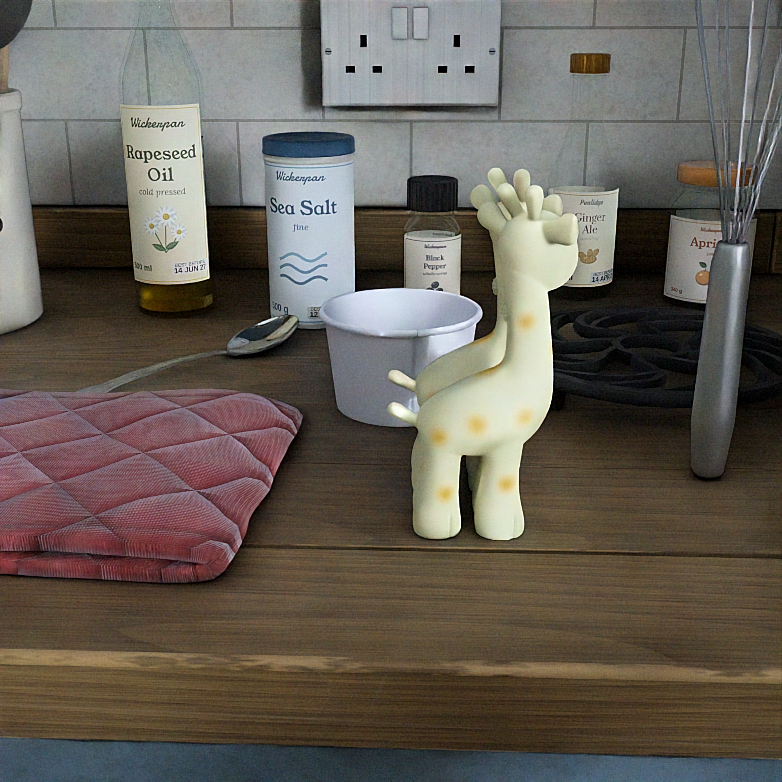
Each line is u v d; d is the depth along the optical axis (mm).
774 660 385
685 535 476
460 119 919
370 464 552
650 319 733
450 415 455
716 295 497
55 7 902
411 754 439
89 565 437
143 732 398
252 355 727
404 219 941
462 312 640
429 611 417
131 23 904
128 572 436
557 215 462
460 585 435
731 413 515
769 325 793
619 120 913
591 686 382
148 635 401
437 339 581
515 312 446
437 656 387
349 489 523
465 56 868
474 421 453
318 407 631
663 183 930
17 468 501
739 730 386
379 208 951
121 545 431
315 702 390
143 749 445
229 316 819
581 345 680
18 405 585
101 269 970
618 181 931
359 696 388
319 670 386
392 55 870
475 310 621
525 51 897
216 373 691
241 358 720
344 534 478
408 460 556
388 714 390
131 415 559
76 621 410
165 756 445
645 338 692
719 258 493
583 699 384
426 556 458
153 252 792
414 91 879
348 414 614
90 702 395
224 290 896
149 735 398
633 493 518
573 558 456
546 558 457
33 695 395
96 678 391
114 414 563
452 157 930
